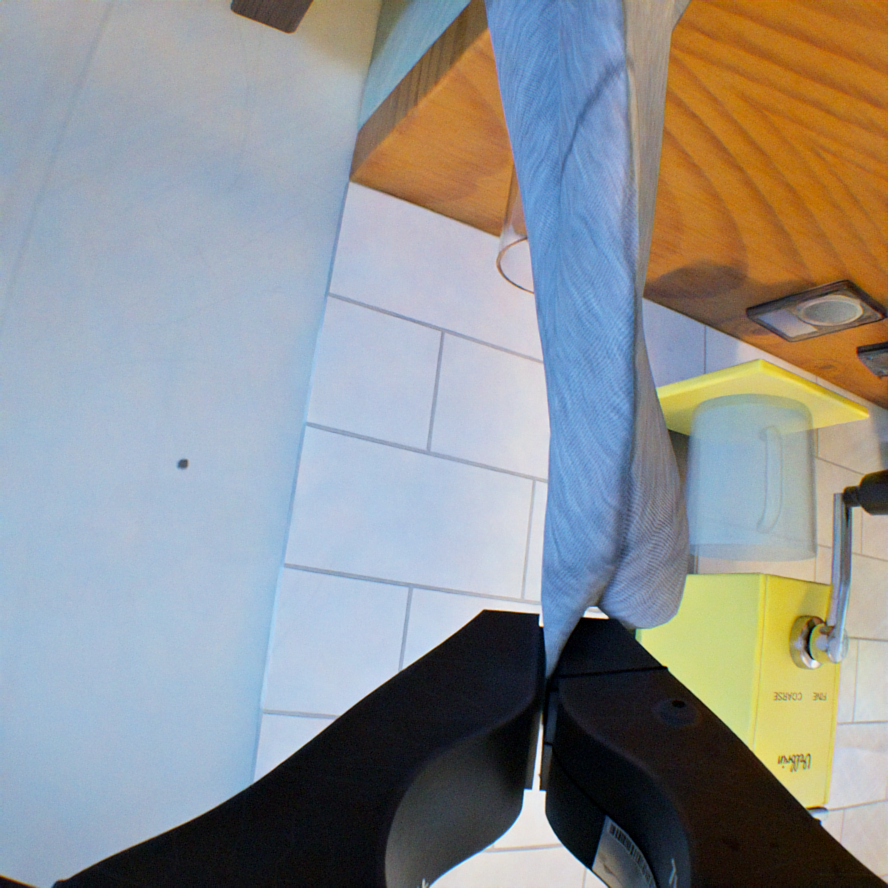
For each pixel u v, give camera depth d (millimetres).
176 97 412
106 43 396
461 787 84
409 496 432
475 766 84
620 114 79
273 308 421
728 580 401
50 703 335
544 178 128
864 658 621
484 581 447
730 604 395
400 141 404
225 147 422
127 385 377
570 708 87
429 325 456
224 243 413
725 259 476
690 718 84
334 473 414
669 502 100
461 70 341
